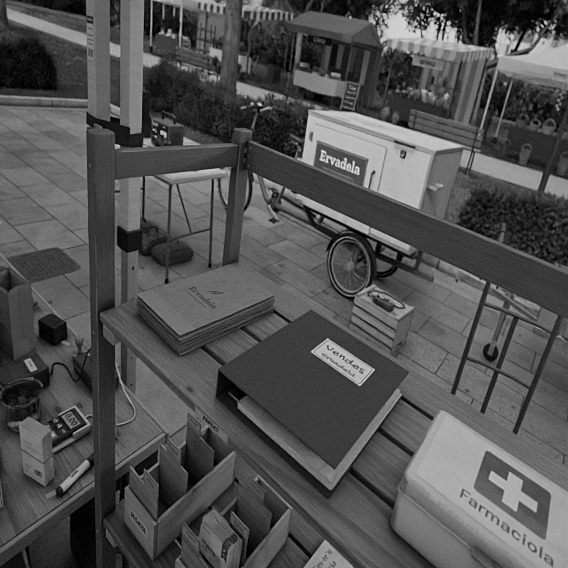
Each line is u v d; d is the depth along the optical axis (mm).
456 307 4210
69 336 1408
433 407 618
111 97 9510
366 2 24485
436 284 4599
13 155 5328
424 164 3143
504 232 2055
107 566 851
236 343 651
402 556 416
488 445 472
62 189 4711
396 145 3250
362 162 3441
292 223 5301
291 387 529
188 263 3833
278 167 773
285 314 752
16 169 4939
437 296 4338
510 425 2829
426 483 409
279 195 4597
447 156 3395
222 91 7790
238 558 689
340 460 448
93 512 1474
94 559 1549
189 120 8237
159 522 729
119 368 2527
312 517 433
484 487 420
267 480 467
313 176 728
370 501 461
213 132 7912
